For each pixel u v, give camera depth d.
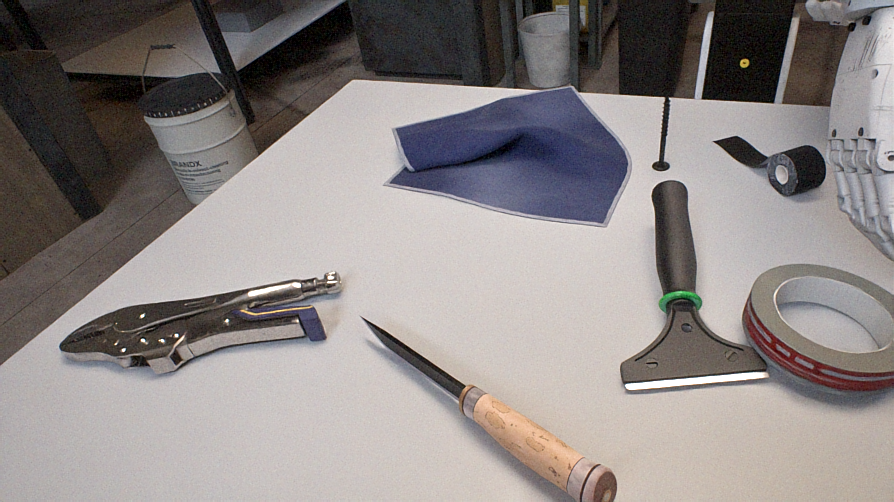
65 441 0.450
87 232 2.218
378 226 0.618
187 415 0.455
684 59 2.747
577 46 2.438
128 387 0.485
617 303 0.490
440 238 0.589
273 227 0.641
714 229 0.548
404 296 0.529
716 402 0.406
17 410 0.481
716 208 0.571
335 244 0.603
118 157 2.688
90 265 2.049
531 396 0.429
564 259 0.541
